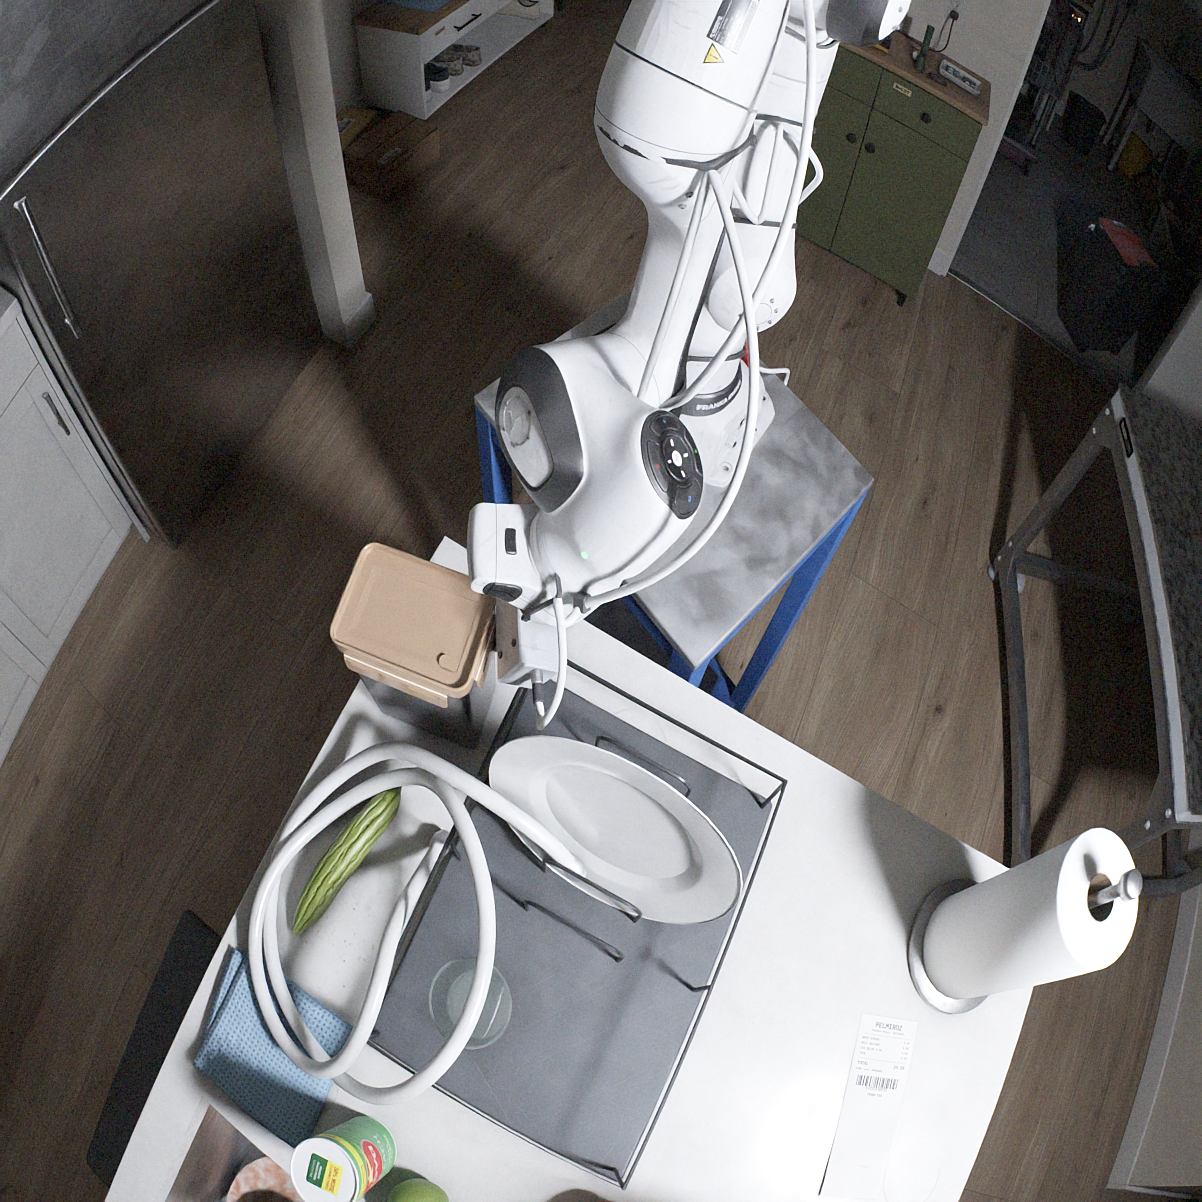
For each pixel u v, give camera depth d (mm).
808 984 761
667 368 635
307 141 1642
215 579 1915
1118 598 1977
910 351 2429
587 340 612
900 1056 723
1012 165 3148
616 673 901
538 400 560
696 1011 747
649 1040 721
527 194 2616
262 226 1705
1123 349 2637
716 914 690
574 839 749
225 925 1551
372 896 775
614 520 556
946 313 2540
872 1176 662
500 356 2276
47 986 1391
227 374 1831
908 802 1786
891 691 1909
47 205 1023
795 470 1035
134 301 1390
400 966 736
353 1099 678
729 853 610
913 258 2294
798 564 1008
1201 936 1469
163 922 1529
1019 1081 1468
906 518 2136
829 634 1965
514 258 2462
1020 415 2366
